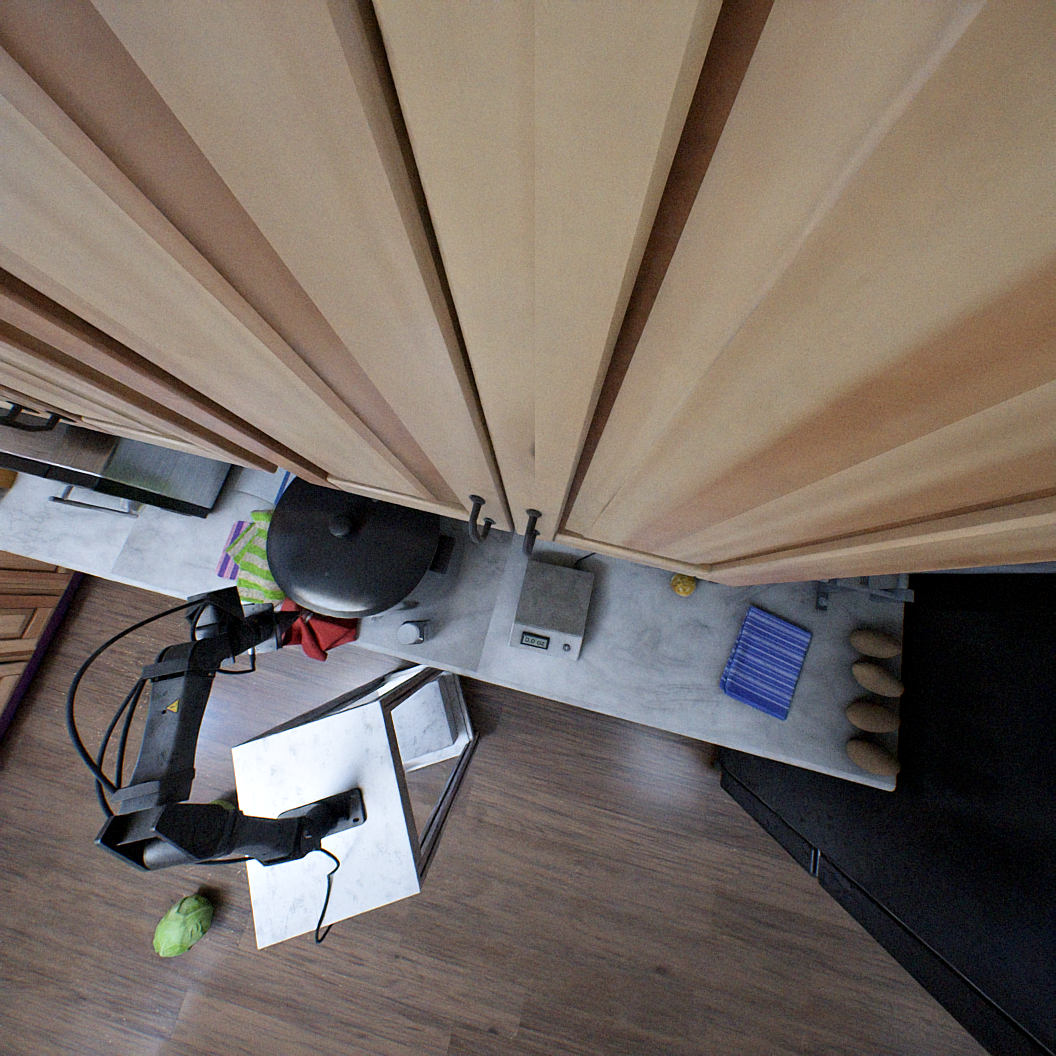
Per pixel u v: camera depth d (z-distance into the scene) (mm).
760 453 166
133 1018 1547
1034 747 701
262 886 829
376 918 1612
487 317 124
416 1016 1539
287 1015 1544
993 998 675
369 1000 1552
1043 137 58
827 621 975
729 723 926
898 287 84
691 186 84
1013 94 54
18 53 84
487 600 996
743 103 69
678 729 926
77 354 259
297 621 916
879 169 66
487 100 69
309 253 116
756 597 990
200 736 1772
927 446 134
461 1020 1534
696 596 992
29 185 119
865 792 994
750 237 87
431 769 1731
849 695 937
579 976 1561
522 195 84
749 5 59
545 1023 1529
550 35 59
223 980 1571
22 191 123
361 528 705
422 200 98
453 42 63
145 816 509
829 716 927
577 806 1693
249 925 1611
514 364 146
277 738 893
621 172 75
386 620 987
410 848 842
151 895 1638
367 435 277
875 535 243
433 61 66
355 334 153
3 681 1663
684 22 55
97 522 1053
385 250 108
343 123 79
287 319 164
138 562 1027
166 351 219
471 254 102
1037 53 51
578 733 1757
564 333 123
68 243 143
